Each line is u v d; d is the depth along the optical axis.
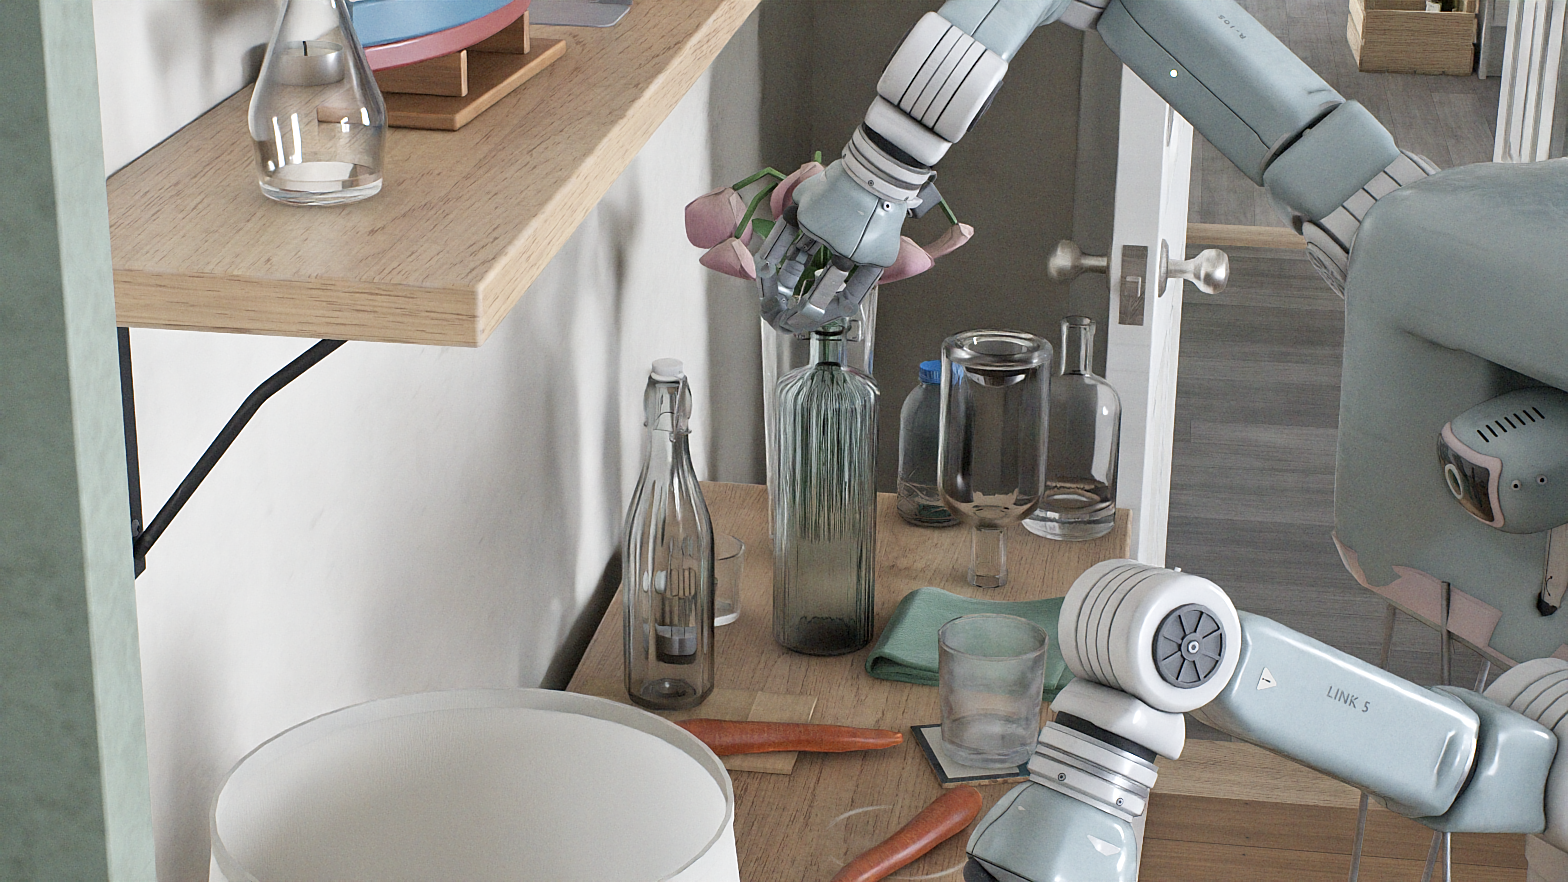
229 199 1.186
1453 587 1.901
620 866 1.274
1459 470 1.786
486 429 1.934
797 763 2.026
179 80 1.301
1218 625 1.339
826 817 1.948
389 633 1.720
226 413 1.395
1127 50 2.101
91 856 0.474
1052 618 2.245
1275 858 3.610
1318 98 2.050
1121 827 1.335
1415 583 1.927
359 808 1.253
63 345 0.443
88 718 0.465
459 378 1.851
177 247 1.116
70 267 0.441
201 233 1.136
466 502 1.891
